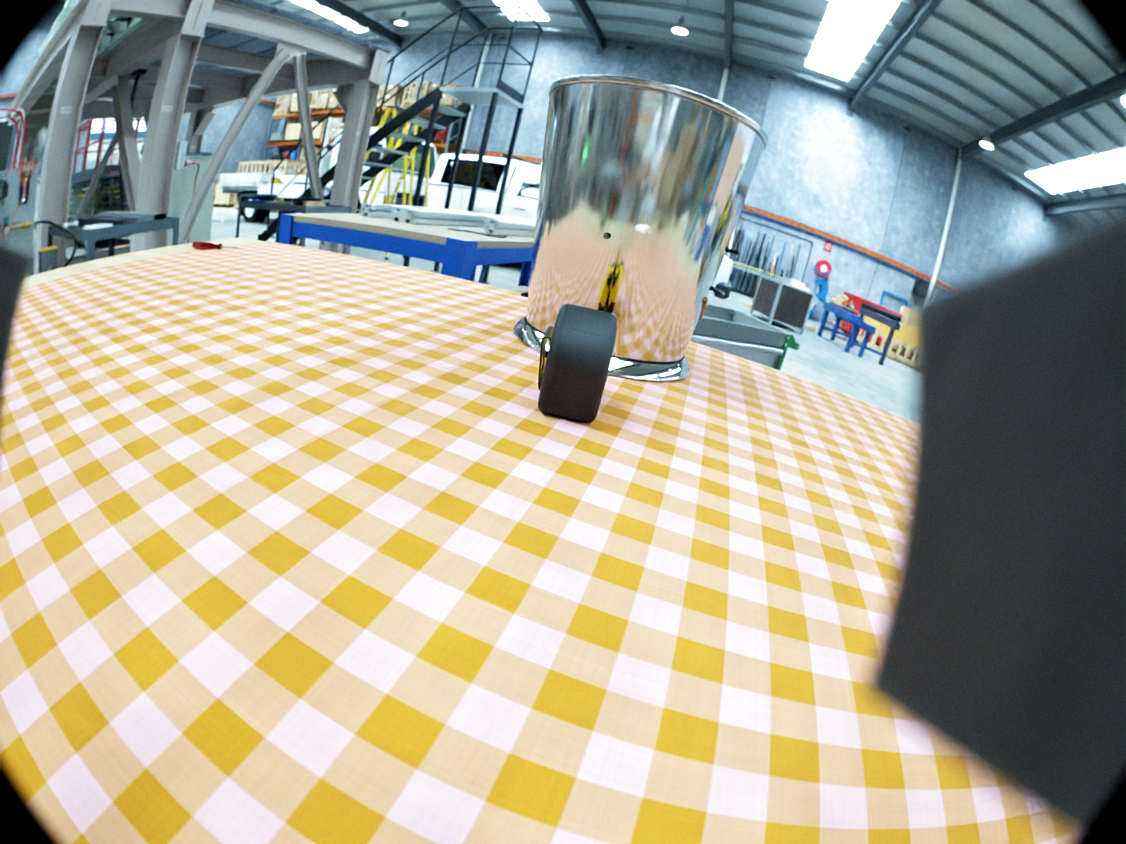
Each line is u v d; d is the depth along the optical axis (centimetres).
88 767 5.2
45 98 199.2
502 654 14.7
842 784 10.9
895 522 29.5
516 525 21.5
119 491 15.0
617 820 9.8
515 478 25.2
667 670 15.4
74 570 10.4
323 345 36.7
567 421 33.3
